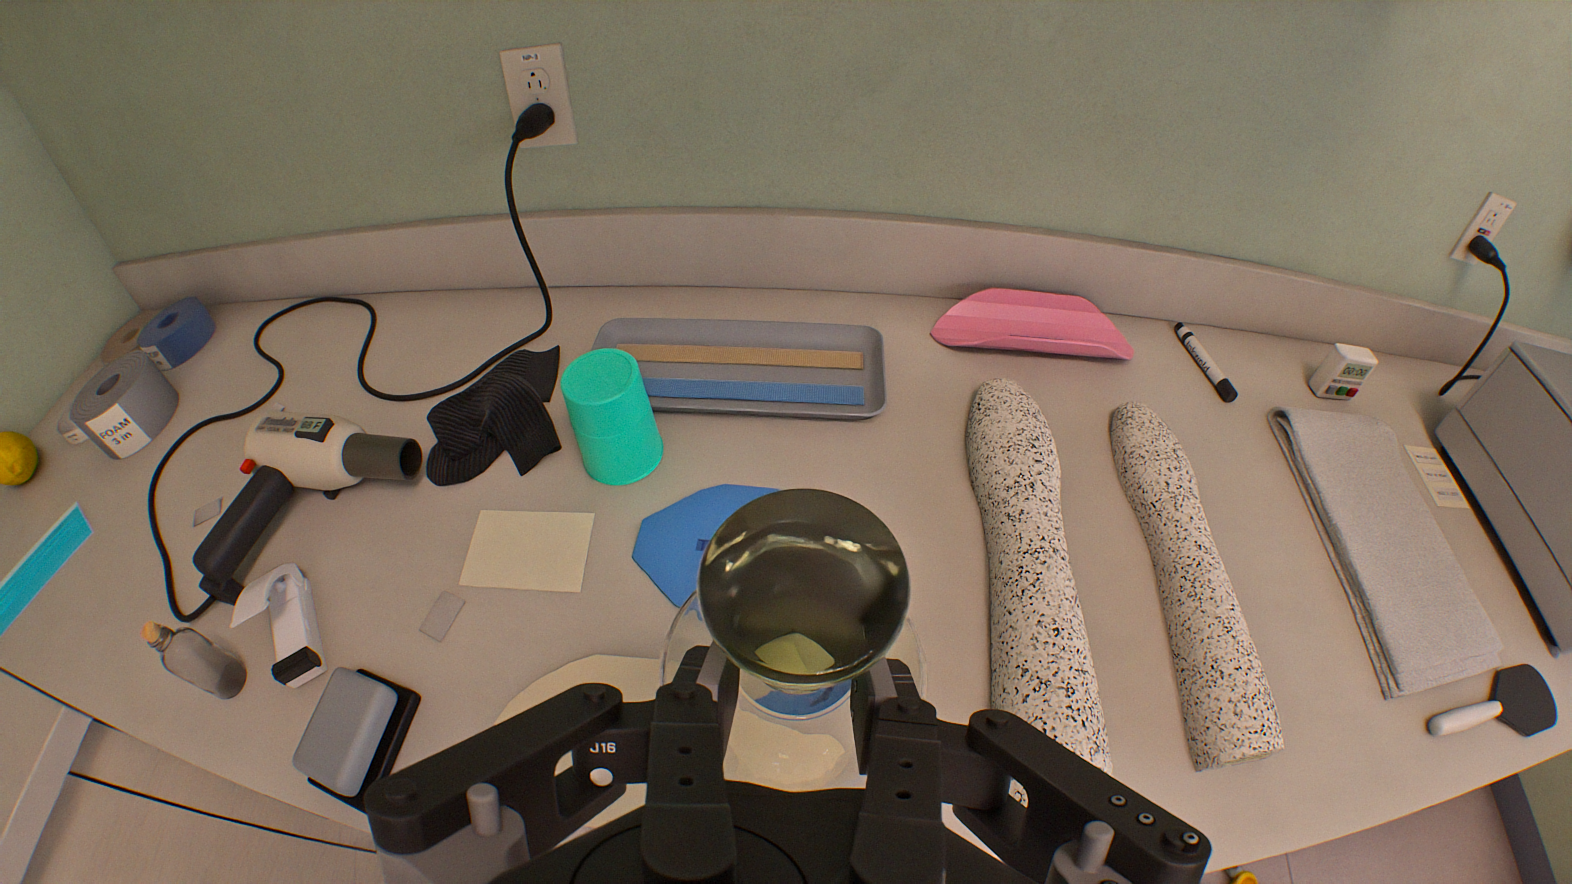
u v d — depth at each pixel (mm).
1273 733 333
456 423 530
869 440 564
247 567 424
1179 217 626
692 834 67
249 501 409
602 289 706
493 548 466
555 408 574
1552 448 412
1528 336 658
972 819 111
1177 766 365
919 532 500
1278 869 945
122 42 394
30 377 497
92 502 441
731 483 525
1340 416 570
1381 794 329
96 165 504
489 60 505
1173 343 688
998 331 673
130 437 483
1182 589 434
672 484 521
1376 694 387
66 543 400
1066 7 465
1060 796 91
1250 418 608
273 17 425
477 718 372
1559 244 543
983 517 507
